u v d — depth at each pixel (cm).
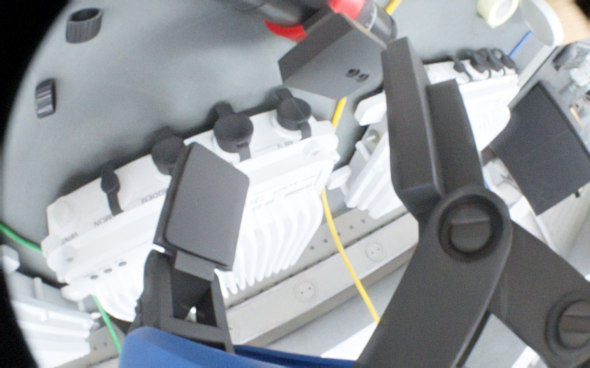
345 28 8.3
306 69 9.7
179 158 9.6
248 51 16.9
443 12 21.6
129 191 16.2
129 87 13.5
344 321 50.2
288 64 9.8
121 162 18.2
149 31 11.3
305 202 25.4
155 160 16.1
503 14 22.1
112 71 11.7
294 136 21.0
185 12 11.6
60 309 20.9
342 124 32.9
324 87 11.4
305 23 11.3
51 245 13.3
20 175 11.1
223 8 12.8
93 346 46.4
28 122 9.3
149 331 6.4
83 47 9.1
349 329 44.8
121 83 12.9
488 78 28.1
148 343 5.6
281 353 8.4
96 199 15.5
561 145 65.1
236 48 16.1
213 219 9.9
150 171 17.4
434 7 20.5
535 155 75.7
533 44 37.8
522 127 76.3
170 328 7.0
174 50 13.5
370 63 10.6
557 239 91.8
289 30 12.1
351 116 32.3
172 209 8.5
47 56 7.6
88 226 14.6
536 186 79.3
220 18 13.3
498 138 86.9
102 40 9.6
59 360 21.4
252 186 20.0
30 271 18.4
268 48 17.5
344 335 43.1
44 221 16.0
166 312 7.3
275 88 21.7
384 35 15.0
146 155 19.5
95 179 17.5
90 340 46.7
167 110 17.2
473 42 29.1
